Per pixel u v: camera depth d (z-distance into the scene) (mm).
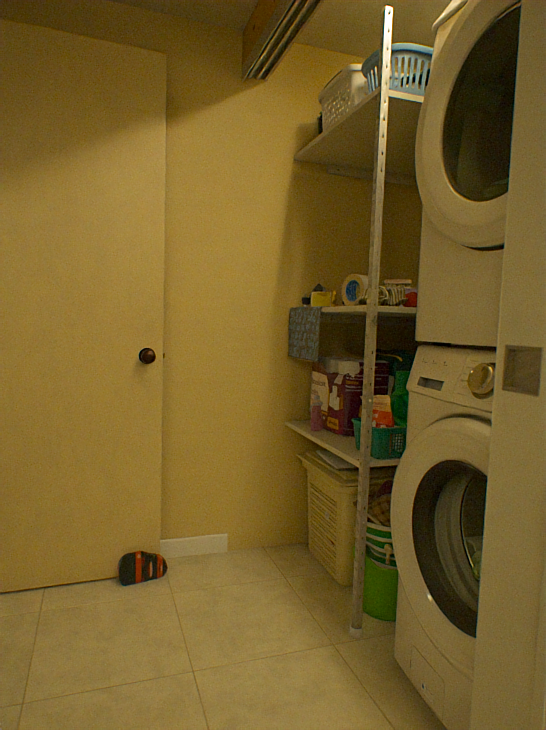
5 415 1847
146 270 1967
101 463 1977
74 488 1952
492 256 1195
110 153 1883
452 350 1352
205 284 2182
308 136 2267
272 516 2385
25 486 1892
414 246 2491
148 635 1690
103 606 1850
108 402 1965
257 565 2200
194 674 1513
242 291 2237
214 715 1357
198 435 2235
